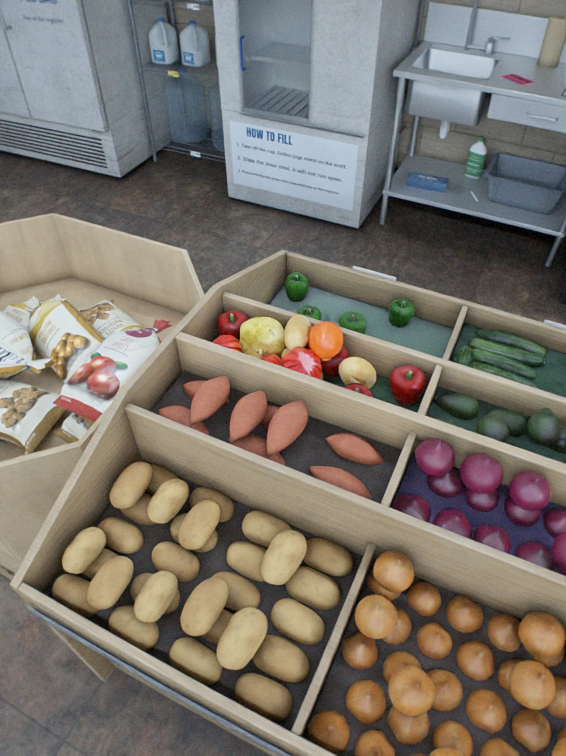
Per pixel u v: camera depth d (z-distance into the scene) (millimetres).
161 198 3608
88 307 2051
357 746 909
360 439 1185
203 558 1161
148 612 1012
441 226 3359
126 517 1227
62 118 3541
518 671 910
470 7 2851
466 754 891
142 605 1017
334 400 1197
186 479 1301
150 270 1943
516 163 3176
